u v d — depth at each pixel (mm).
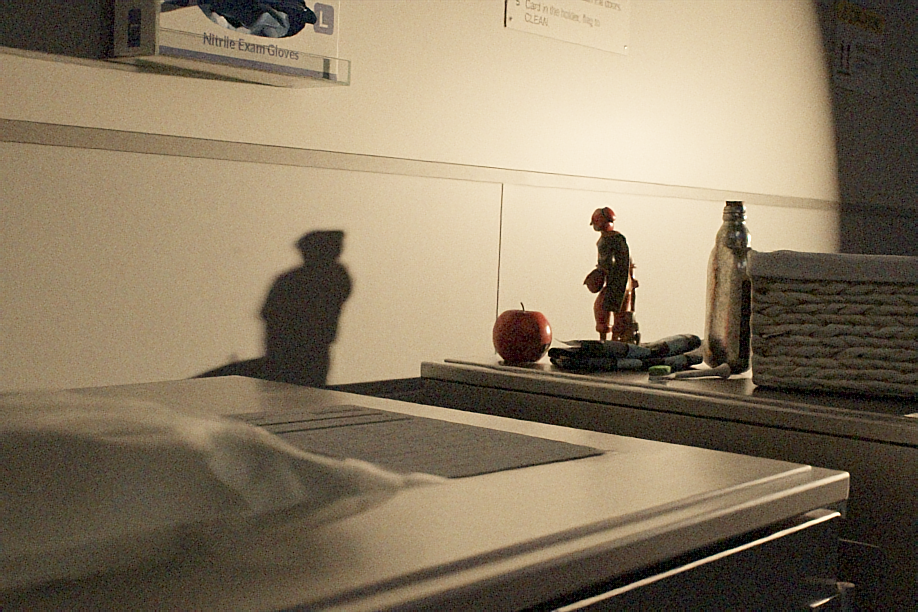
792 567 860
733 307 1492
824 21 2468
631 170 1985
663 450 950
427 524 685
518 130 1760
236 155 1380
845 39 2542
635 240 2006
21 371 1204
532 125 1783
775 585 842
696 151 2132
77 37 1225
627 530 708
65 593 535
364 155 1530
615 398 1371
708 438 1308
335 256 1508
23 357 1204
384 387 1589
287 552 615
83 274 1248
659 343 1531
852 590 921
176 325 1338
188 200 1338
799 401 1272
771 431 1264
